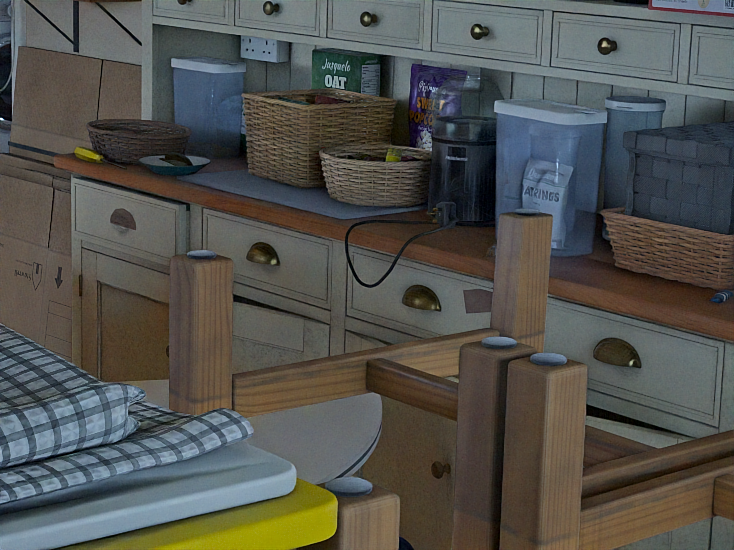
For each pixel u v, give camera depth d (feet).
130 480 2.913
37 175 16.300
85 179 13.715
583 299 9.878
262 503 2.942
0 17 27.253
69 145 16.678
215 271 5.098
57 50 17.090
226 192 12.463
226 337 5.164
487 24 11.317
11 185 16.513
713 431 9.420
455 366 5.833
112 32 16.342
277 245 12.080
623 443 4.806
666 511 4.449
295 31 12.773
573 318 10.095
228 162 13.788
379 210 11.784
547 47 10.946
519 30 11.113
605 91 11.884
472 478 4.267
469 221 11.507
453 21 11.546
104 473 2.846
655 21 10.307
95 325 13.932
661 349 9.632
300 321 11.897
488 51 11.329
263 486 2.940
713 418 9.417
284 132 12.532
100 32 16.492
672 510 4.464
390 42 12.025
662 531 4.452
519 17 11.094
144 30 14.193
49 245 16.017
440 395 5.331
